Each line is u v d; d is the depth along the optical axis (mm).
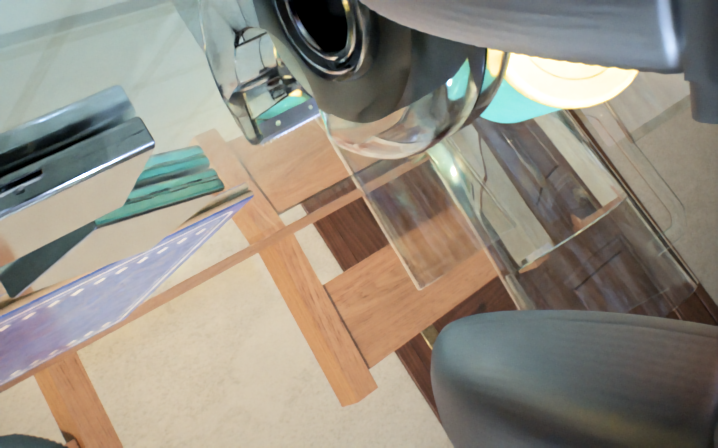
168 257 596
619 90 442
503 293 2219
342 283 1141
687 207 2760
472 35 71
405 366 1970
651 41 61
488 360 96
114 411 1627
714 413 82
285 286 1110
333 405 1843
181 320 1778
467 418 98
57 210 323
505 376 94
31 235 331
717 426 79
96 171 312
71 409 908
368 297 1152
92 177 313
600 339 92
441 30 73
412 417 1918
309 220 925
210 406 1717
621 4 61
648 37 61
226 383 1756
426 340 2030
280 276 1111
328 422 1818
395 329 1153
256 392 1777
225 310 1835
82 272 439
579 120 2712
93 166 312
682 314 2497
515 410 92
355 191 937
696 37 61
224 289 1858
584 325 94
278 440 1748
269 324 1867
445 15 71
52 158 309
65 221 342
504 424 93
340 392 1093
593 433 86
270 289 1911
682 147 2911
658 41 61
